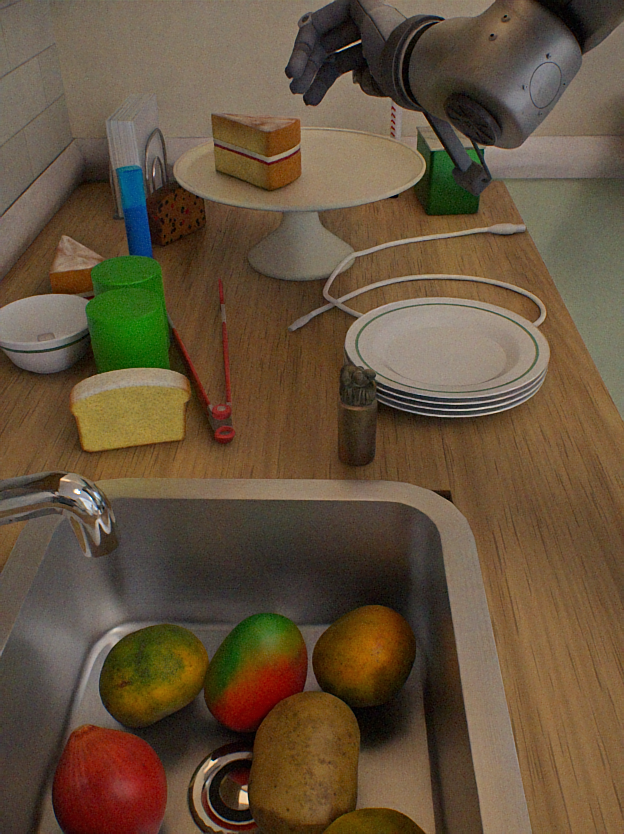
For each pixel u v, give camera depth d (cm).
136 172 86.3
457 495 60.5
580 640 49.2
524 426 67.7
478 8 108.0
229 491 61.1
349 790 51.3
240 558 64.0
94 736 51.6
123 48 112.2
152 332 68.3
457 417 69.0
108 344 67.6
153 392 63.6
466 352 73.3
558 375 74.3
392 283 90.8
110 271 74.4
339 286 90.4
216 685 56.8
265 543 63.0
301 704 54.1
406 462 63.9
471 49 51.2
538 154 116.9
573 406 70.1
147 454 65.3
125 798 49.3
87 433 64.4
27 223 98.0
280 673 56.6
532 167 118.2
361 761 57.8
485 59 50.5
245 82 114.2
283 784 50.7
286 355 78.0
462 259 96.0
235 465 63.9
